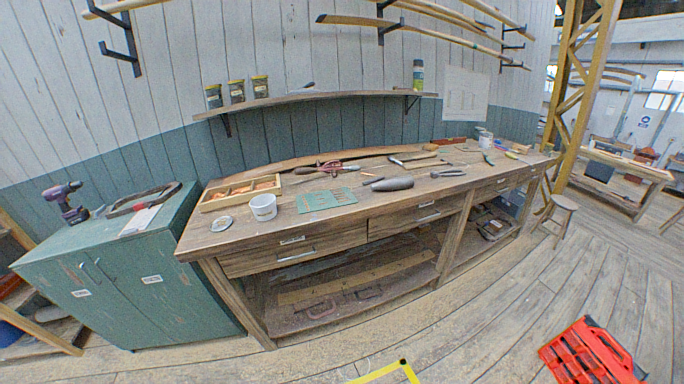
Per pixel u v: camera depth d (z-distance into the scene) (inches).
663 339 19.94
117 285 22.55
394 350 38.77
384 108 46.13
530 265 53.08
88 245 18.21
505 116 63.32
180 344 36.49
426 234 62.75
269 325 38.44
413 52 41.04
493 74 52.01
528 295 43.87
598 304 33.88
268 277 50.51
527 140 77.58
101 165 26.31
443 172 34.42
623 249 47.45
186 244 20.71
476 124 59.29
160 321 29.39
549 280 46.09
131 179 30.77
